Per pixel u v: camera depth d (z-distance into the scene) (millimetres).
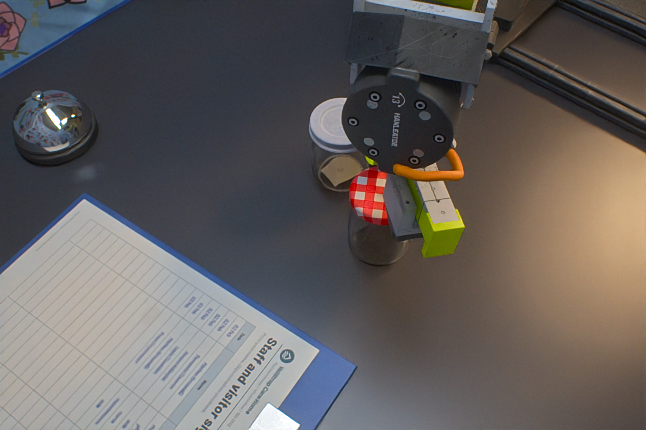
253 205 600
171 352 509
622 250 562
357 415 481
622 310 528
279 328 519
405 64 305
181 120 667
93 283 547
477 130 650
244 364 501
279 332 517
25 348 513
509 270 553
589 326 520
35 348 513
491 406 483
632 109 639
